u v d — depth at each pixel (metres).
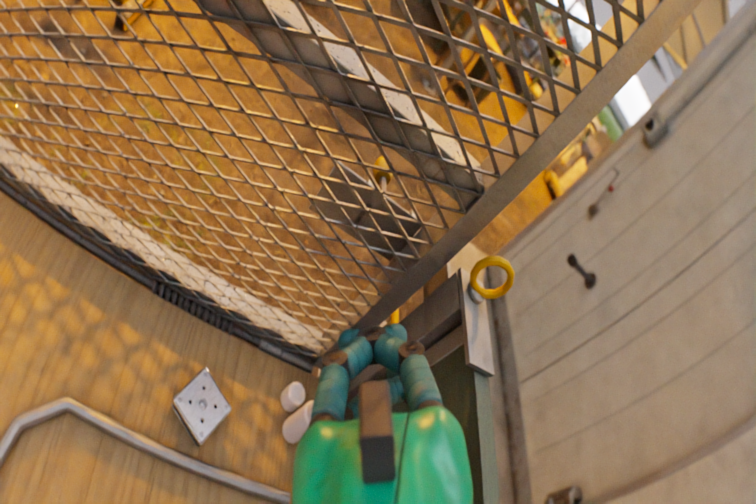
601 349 1.395
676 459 0.953
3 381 0.295
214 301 0.505
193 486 0.403
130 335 0.432
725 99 1.108
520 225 2.959
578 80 0.268
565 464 1.352
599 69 0.259
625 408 1.206
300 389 0.531
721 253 1.016
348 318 0.529
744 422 0.772
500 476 1.516
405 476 0.142
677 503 0.839
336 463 0.153
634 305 1.315
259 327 0.529
